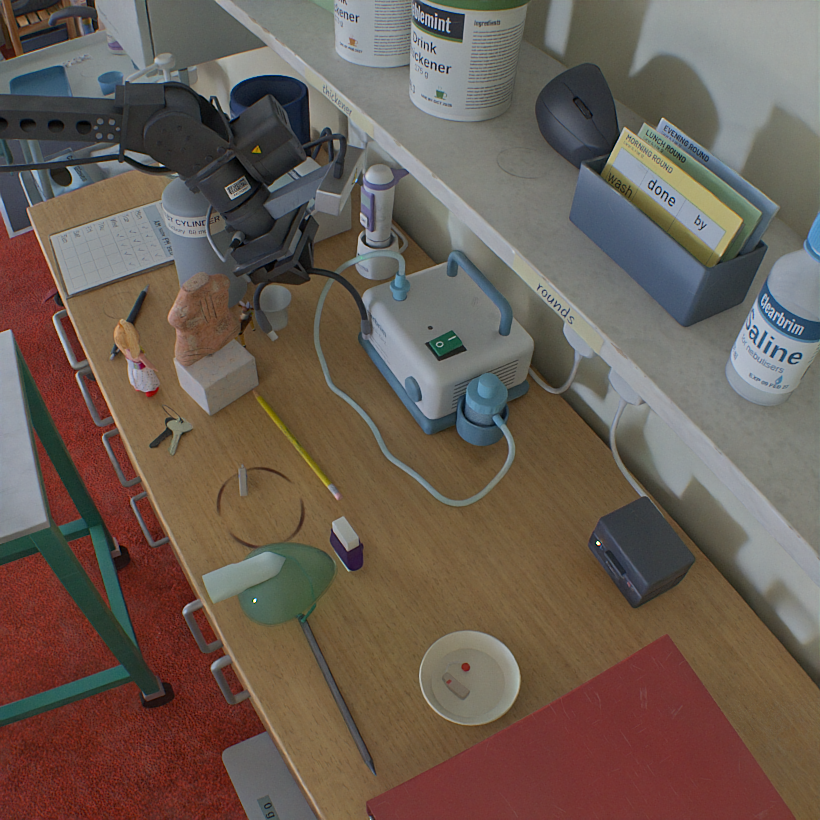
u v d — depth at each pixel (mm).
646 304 495
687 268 458
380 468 868
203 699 1533
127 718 1495
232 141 725
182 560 788
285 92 1184
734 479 421
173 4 1060
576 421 921
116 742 1462
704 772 625
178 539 801
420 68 602
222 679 873
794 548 397
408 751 677
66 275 1039
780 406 447
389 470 867
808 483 413
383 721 694
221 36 1144
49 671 1542
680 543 757
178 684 1549
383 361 935
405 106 635
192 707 1521
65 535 1523
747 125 570
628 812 604
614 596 781
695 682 675
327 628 749
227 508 827
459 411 847
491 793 610
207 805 1399
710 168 482
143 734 1477
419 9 564
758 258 466
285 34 720
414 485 856
